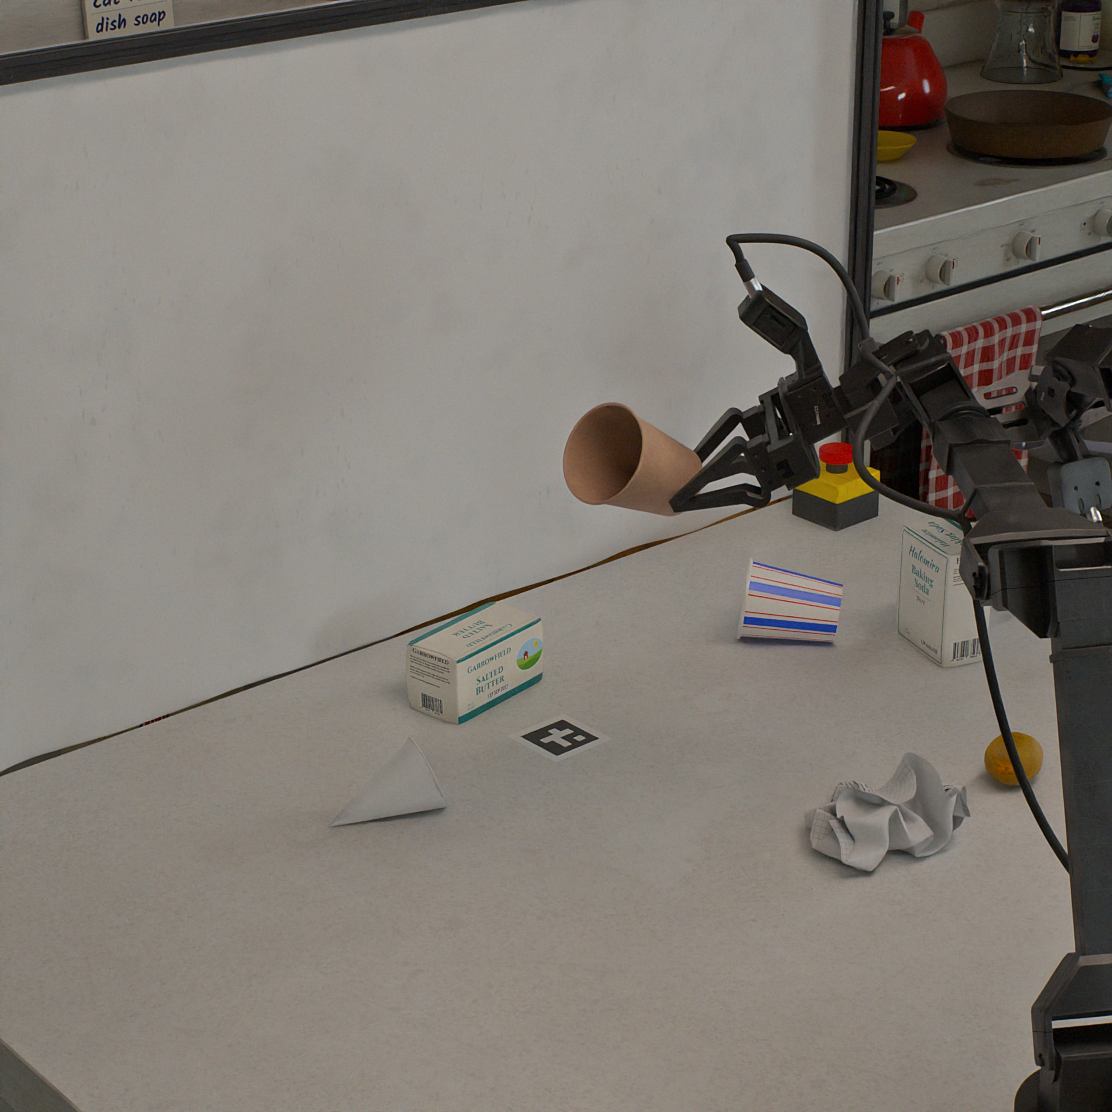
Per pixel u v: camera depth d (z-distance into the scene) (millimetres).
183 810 2031
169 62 1996
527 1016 1743
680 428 2529
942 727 2158
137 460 2096
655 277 2443
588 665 2284
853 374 1789
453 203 2245
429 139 2205
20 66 1882
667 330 2475
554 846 1969
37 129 1935
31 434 2017
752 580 2295
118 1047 1712
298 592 2256
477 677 2172
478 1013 1747
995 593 1506
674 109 2388
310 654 2289
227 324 2113
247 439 2166
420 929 1854
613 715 2187
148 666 2168
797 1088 1659
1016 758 1664
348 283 2190
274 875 1931
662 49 2354
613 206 2380
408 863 1946
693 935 1842
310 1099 1653
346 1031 1728
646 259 2429
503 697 2211
